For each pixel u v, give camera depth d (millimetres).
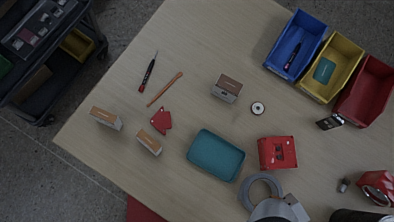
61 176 1565
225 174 895
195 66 961
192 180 885
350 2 1981
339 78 988
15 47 1166
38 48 1180
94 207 1550
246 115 944
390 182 852
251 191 896
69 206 1539
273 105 961
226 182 894
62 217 1524
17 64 1164
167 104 925
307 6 1940
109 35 1757
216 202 878
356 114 980
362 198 927
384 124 987
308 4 1944
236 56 984
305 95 980
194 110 930
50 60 1532
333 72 1004
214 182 890
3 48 1172
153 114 914
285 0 1932
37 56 1179
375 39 1941
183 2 1005
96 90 912
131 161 878
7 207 1508
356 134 969
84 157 867
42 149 1584
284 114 958
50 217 1519
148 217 1556
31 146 1581
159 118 901
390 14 1994
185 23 990
